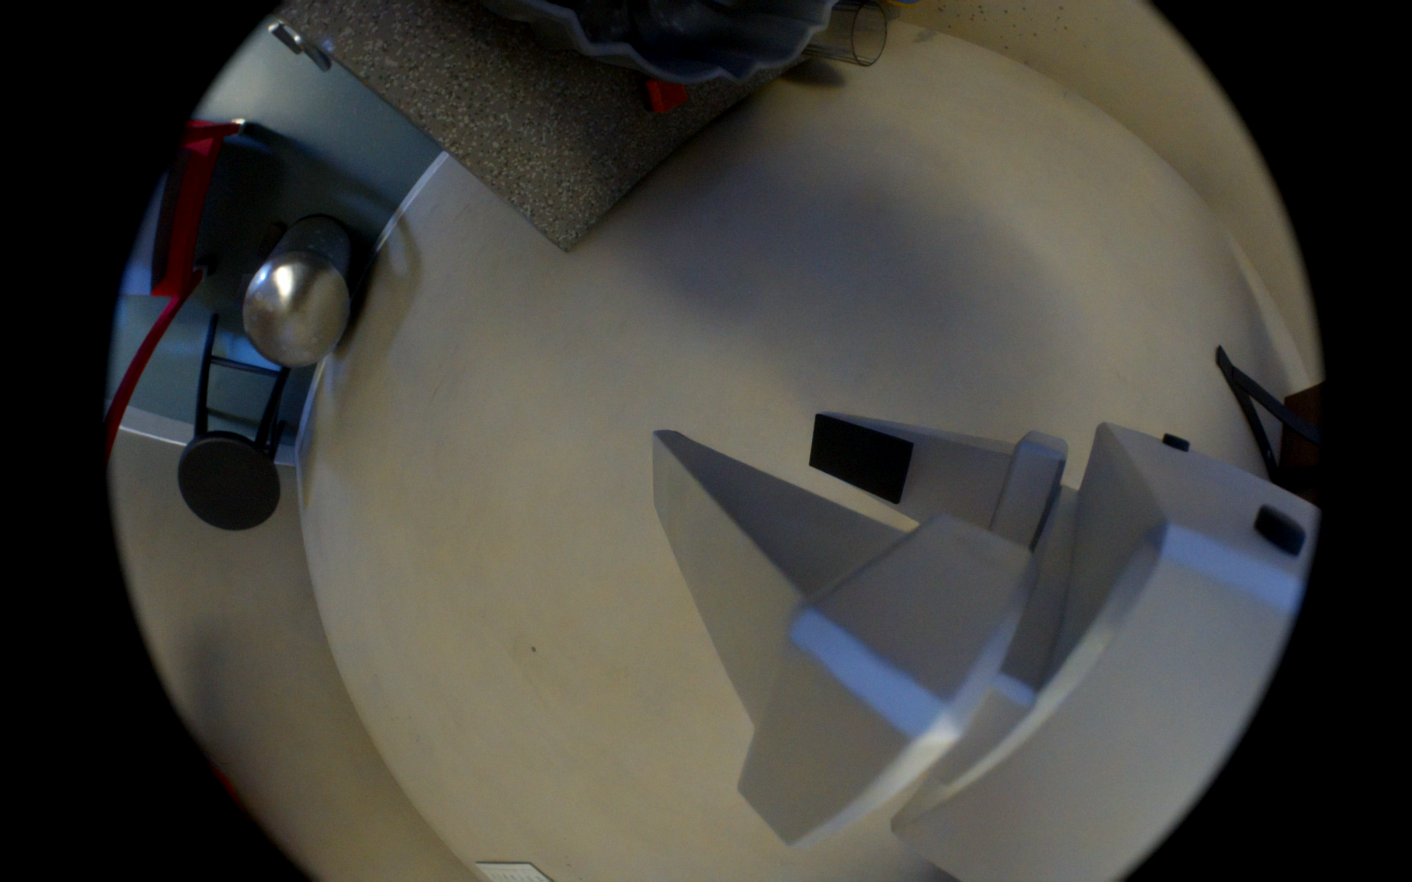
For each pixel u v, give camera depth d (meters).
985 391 0.157
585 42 0.078
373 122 0.346
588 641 0.198
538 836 0.174
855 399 0.179
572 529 0.216
